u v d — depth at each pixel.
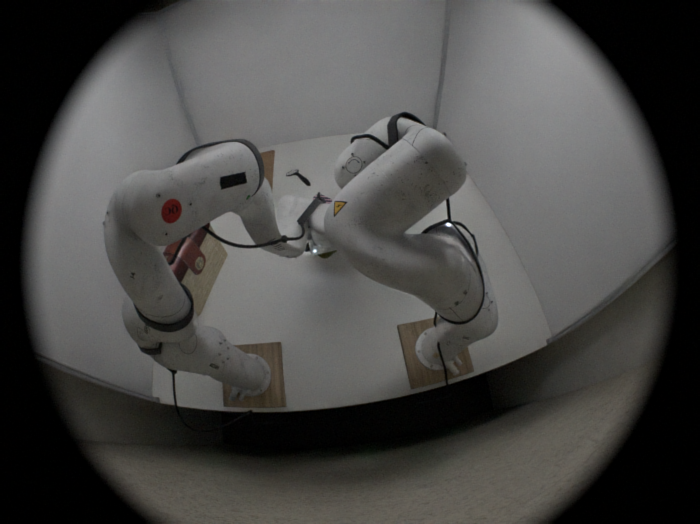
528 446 0.322
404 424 1.208
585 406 0.341
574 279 0.549
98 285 0.454
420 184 0.238
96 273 0.450
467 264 0.294
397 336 0.710
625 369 0.349
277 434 1.185
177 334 0.322
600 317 0.496
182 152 1.001
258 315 0.757
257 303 0.780
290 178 1.116
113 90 0.409
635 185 0.268
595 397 0.349
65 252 0.325
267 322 0.744
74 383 0.328
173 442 0.700
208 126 1.100
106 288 0.490
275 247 0.489
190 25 0.581
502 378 1.122
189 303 0.351
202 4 0.511
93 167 0.414
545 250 0.682
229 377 0.462
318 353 0.690
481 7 0.499
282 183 1.099
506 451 0.359
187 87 0.864
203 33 0.647
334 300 0.780
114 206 0.226
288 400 0.614
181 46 0.657
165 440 0.655
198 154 0.289
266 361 0.664
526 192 0.732
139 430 0.535
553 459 0.202
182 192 0.221
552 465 0.186
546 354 0.781
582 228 0.493
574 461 0.157
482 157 0.960
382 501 0.287
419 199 0.247
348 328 0.729
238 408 0.594
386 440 1.134
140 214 0.188
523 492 0.159
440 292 0.279
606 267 0.410
